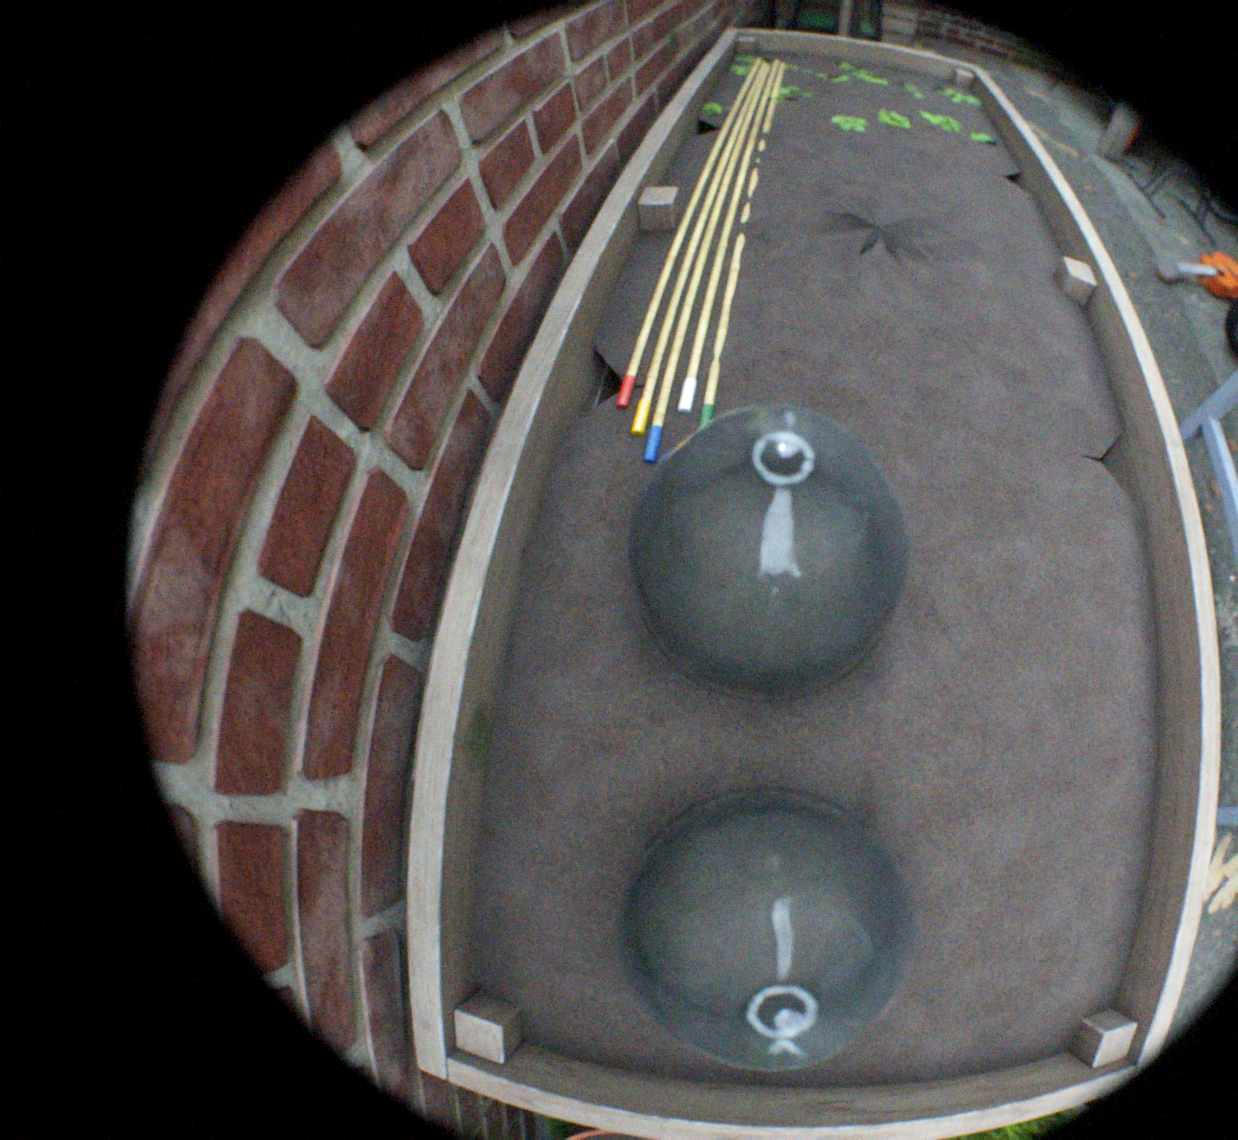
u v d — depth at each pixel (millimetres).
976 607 459
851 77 835
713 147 691
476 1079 264
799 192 626
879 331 538
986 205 654
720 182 645
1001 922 377
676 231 605
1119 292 521
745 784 413
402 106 184
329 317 216
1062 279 579
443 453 383
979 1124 256
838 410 520
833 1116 281
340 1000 220
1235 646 800
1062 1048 329
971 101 841
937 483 495
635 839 398
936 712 435
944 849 401
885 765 421
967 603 462
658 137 591
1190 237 1290
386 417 303
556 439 496
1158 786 407
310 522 243
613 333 548
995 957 367
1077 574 474
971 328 560
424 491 369
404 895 343
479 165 303
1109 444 524
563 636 450
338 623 277
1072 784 416
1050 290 582
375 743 322
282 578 223
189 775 145
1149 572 479
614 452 498
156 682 129
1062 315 572
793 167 649
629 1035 344
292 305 182
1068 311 579
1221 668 787
